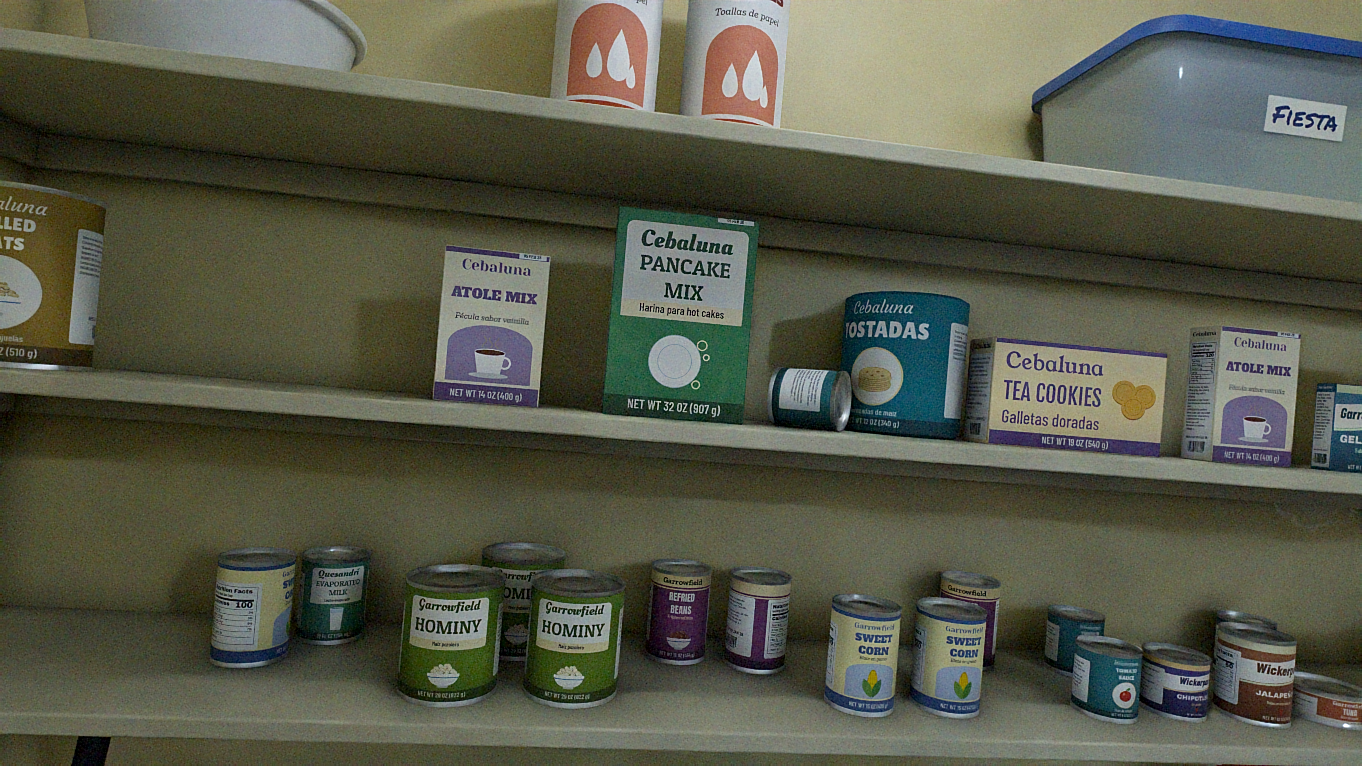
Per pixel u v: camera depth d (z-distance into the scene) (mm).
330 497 993
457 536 1014
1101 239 1022
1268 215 851
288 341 986
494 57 1017
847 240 1058
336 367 994
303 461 989
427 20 1007
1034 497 1116
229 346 977
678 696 835
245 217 979
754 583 925
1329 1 1174
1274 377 932
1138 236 990
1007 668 1021
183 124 850
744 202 985
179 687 753
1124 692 863
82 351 790
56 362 765
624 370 827
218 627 815
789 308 1069
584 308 1033
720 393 840
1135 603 1136
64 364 771
